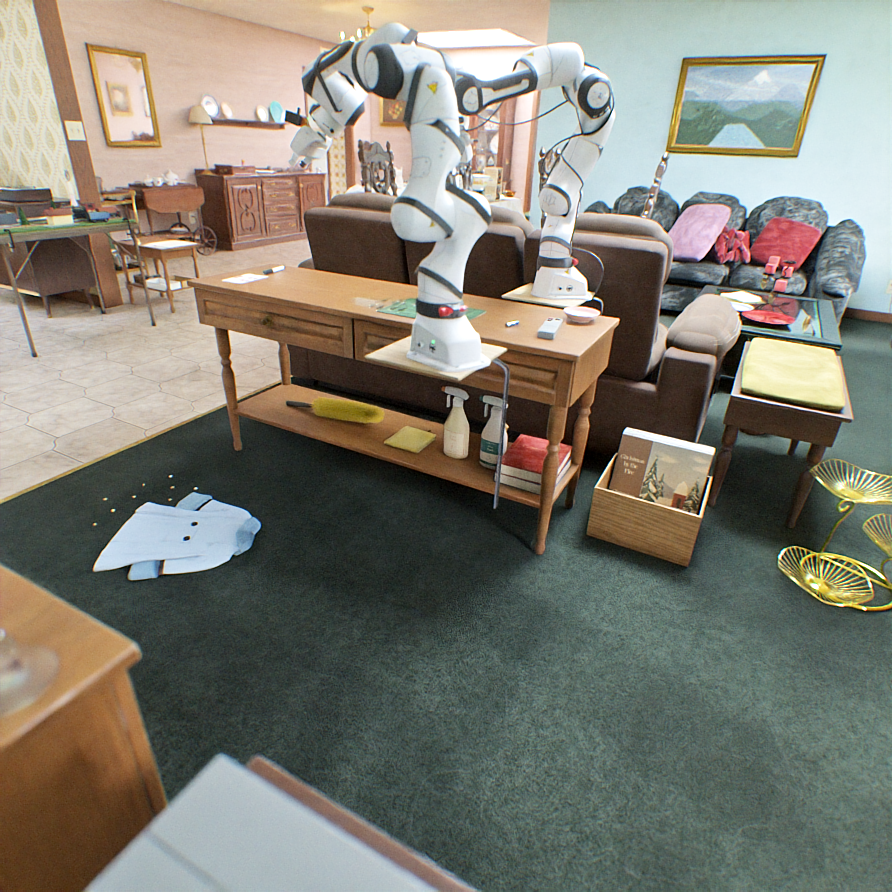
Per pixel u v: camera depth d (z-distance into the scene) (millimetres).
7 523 2024
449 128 1270
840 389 2045
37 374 3252
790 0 4493
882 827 1209
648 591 1832
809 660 1605
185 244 4408
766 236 4637
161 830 513
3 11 3799
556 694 1474
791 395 1995
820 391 2012
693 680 1529
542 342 1655
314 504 2199
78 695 625
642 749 1347
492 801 1227
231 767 566
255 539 1995
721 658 1599
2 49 3944
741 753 1347
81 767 666
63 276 4188
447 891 588
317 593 1769
